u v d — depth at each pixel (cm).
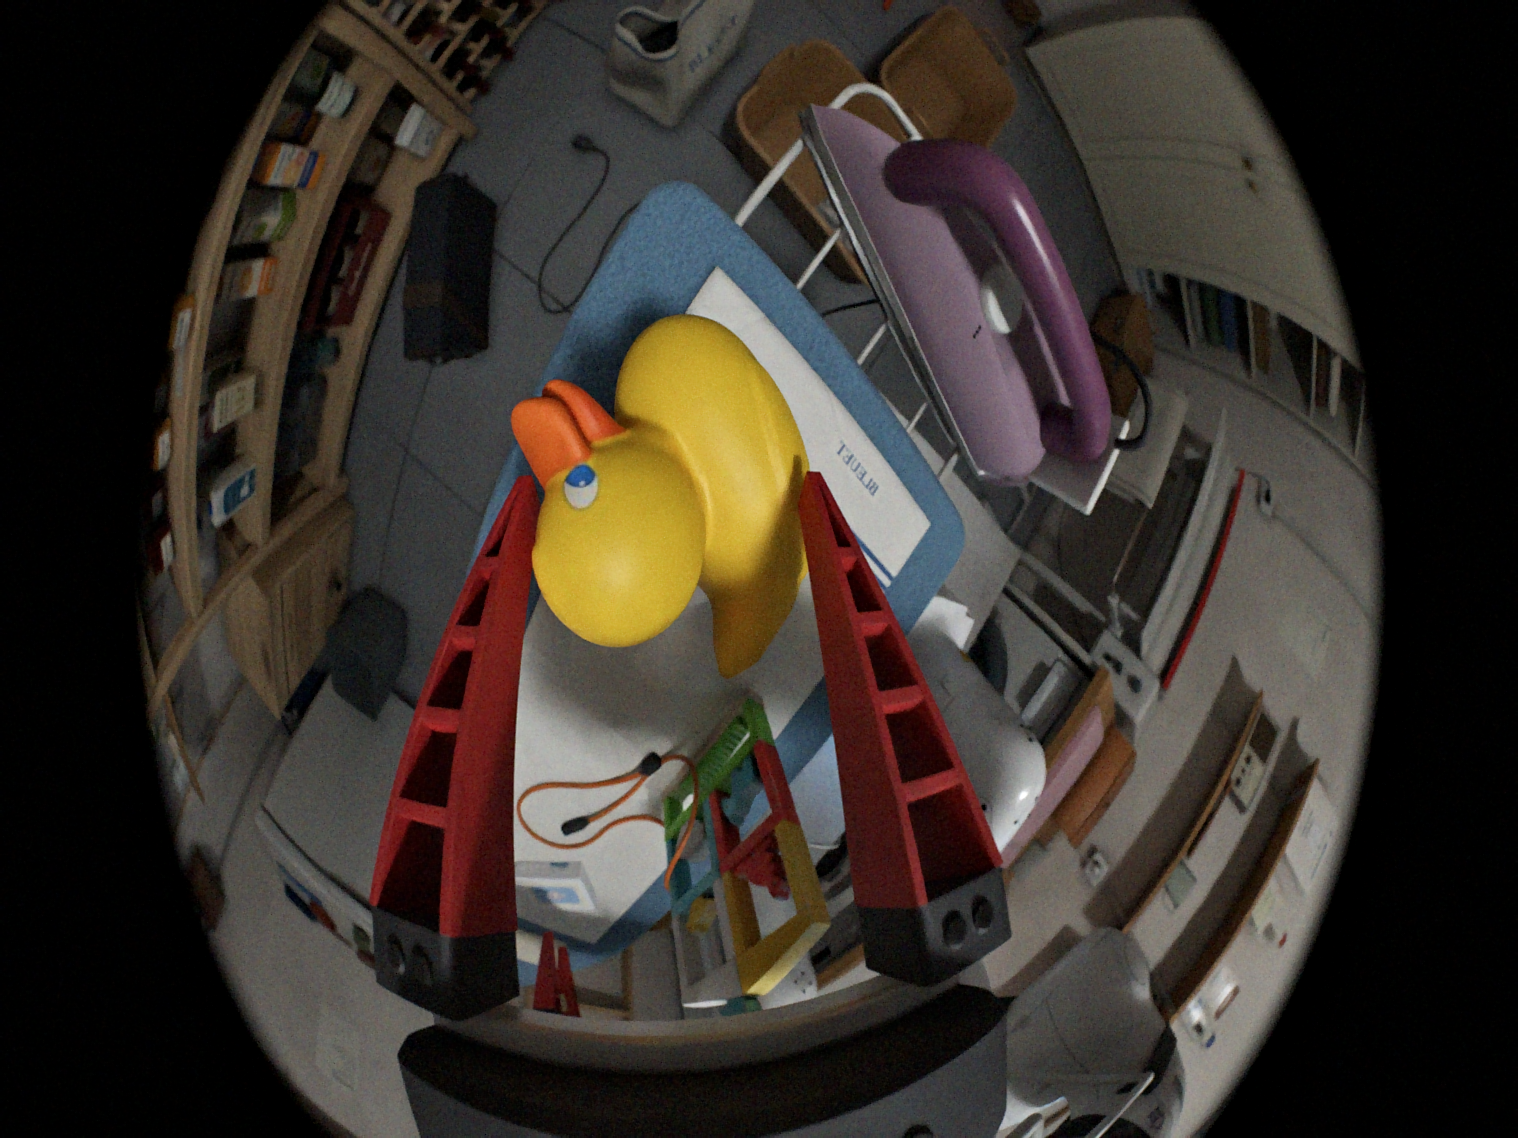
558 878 37.1
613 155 78.8
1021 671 95.7
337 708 83.4
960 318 21.8
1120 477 89.7
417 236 49.9
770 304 24.1
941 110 87.1
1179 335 104.2
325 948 46.8
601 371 23.1
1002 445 26.8
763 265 23.0
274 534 46.3
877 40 74.4
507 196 74.0
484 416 96.1
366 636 86.3
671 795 36.6
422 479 95.4
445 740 5.8
